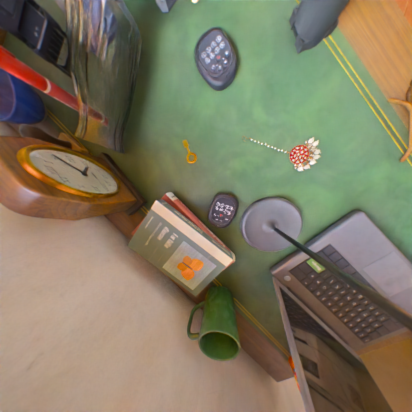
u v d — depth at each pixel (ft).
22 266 0.479
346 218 0.637
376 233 0.616
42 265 0.520
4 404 0.312
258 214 0.703
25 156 0.378
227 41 0.520
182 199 0.764
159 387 0.536
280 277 0.741
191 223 0.656
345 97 0.552
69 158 0.520
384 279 0.664
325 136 0.595
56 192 0.403
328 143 0.600
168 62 0.606
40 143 0.457
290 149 0.627
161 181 0.754
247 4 0.522
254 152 0.651
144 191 0.784
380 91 0.533
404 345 2.113
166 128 0.679
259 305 0.878
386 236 0.665
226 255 0.625
